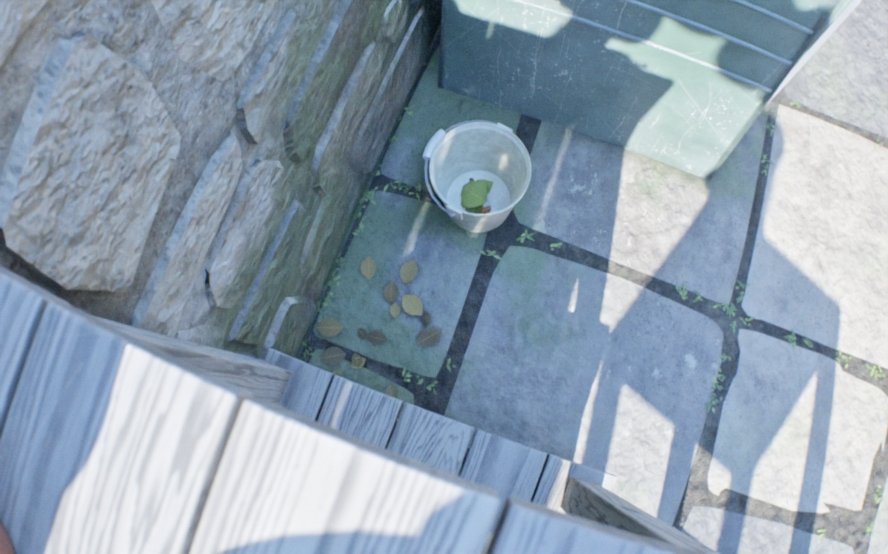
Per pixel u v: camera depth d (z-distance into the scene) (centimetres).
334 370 105.3
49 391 21.3
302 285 97.3
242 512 20.1
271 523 20.0
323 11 67.3
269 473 20.5
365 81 88.8
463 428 79.4
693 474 99.0
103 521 20.0
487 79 109.9
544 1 84.1
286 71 63.3
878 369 102.1
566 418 102.2
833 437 99.2
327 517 20.0
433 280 109.0
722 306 106.5
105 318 46.8
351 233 111.8
